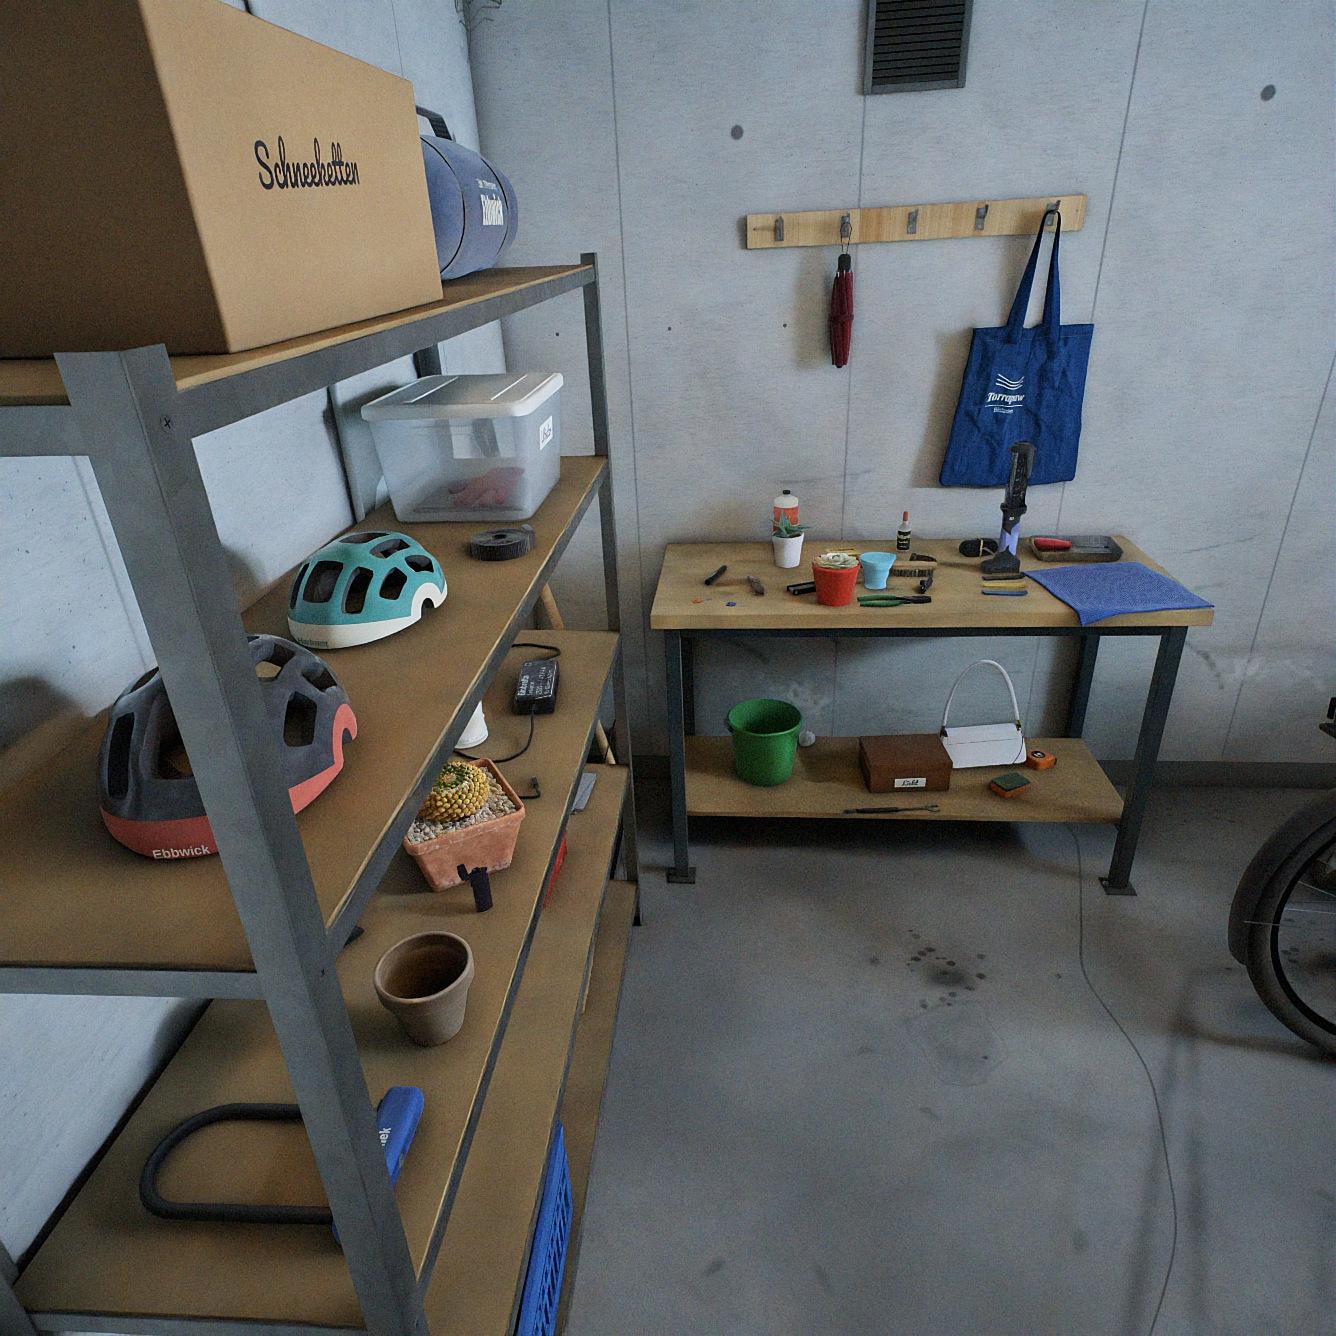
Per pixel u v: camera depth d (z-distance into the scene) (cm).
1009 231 233.1
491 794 136.8
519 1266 121.5
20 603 87.4
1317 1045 202.4
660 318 251.0
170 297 57.5
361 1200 71.9
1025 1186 182.0
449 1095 101.2
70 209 55.6
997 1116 195.9
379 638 110.1
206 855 73.5
